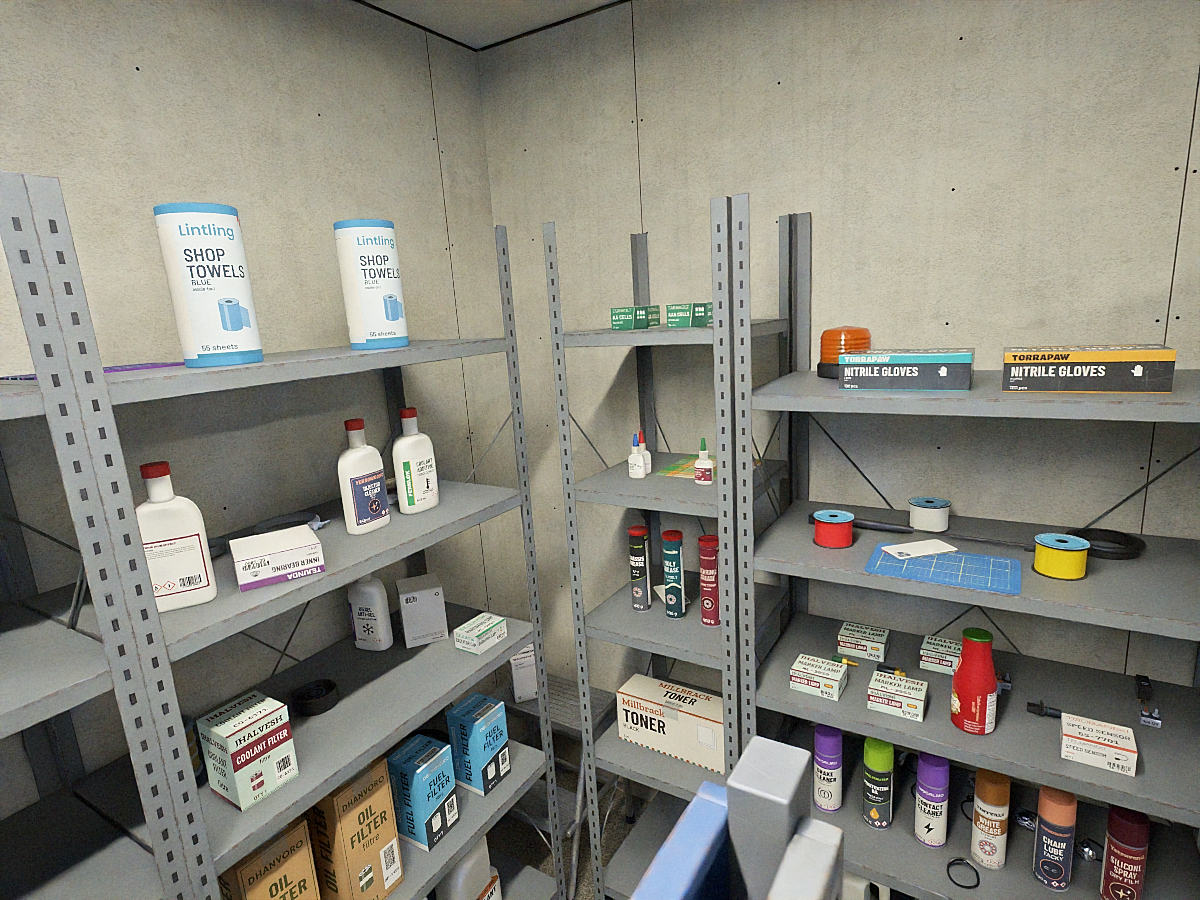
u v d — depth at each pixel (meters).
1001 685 1.454
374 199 1.811
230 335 1.126
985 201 1.494
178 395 0.975
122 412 1.332
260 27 1.520
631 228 1.960
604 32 1.873
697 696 1.844
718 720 1.733
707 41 1.732
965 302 1.556
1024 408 1.133
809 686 1.517
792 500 1.824
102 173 1.280
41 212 0.826
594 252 2.042
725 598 1.516
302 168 1.627
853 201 1.633
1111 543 1.411
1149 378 1.112
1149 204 1.352
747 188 1.760
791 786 0.305
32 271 0.822
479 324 2.193
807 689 1.521
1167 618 1.095
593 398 2.162
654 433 2.045
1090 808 1.608
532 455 2.351
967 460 1.626
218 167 1.460
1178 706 1.403
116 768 1.307
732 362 1.400
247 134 1.509
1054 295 1.465
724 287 1.358
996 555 1.385
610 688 2.397
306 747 1.331
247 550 1.196
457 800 1.717
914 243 1.584
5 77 1.154
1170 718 1.367
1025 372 1.195
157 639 0.969
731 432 1.422
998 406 1.153
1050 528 1.515
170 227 1.073
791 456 1.827
